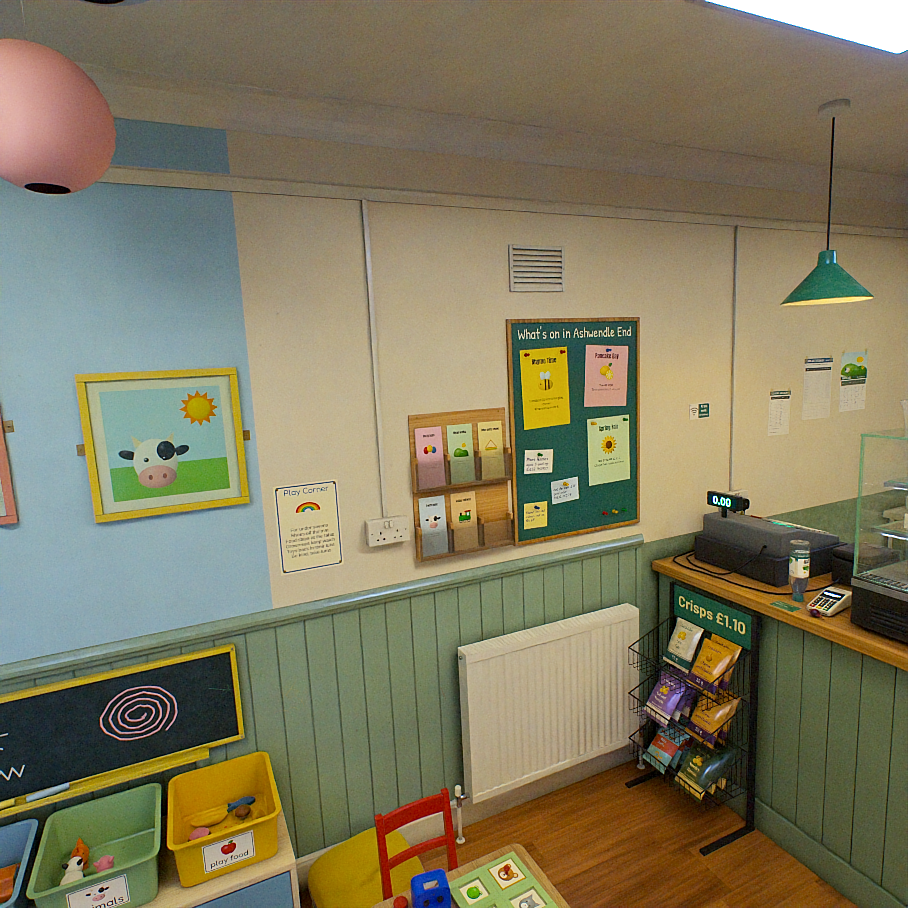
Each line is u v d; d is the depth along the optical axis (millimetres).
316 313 1915
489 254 2144
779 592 2213
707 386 2664
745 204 2630
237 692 1927
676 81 1777
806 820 2110
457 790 2263
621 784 2569
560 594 2458
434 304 2079
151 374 1722
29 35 1382
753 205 2651
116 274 1674
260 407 1877
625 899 2025
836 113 1991
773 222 2690
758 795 2287
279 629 1986
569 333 2312
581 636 2398
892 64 1736
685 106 1961
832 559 2270
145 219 1687
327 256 1908
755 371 2780
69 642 1733
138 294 1702
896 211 3071
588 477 2433
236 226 1787
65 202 1605
